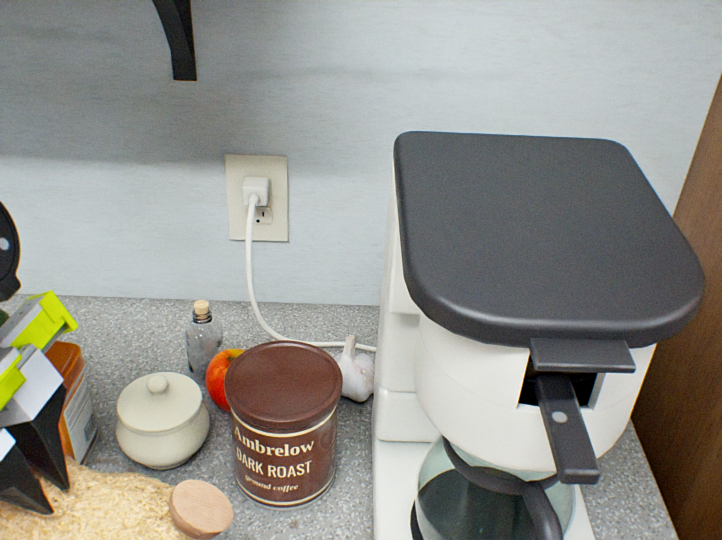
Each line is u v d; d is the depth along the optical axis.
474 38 0.769
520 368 0.447
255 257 0.925
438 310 0.439
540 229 0.500
